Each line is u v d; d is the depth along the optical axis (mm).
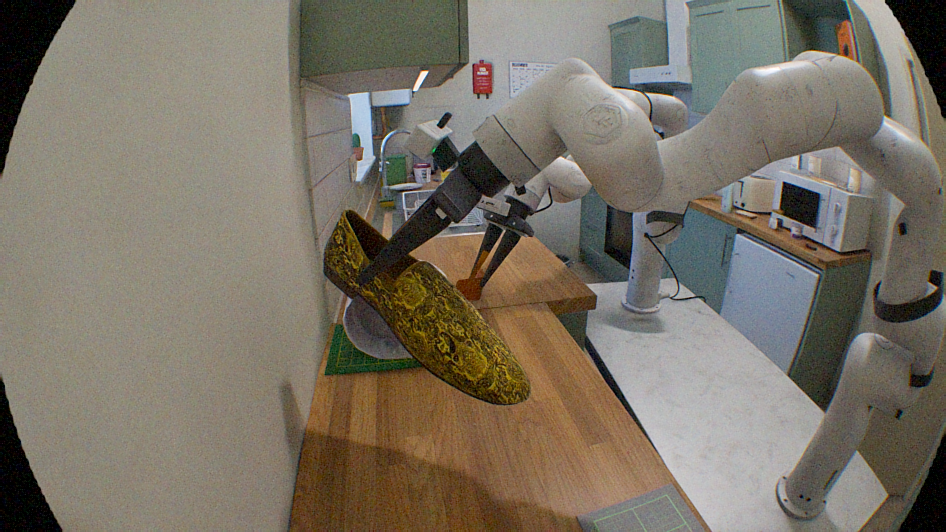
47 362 88
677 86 2305
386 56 649
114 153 157
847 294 1247
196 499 205
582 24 2856
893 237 262
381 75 776
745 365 811
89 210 136
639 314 1084
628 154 279
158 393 197
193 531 183
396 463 476
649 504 388
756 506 450
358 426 539
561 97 323
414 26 636
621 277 2895
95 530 77
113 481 119
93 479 100
